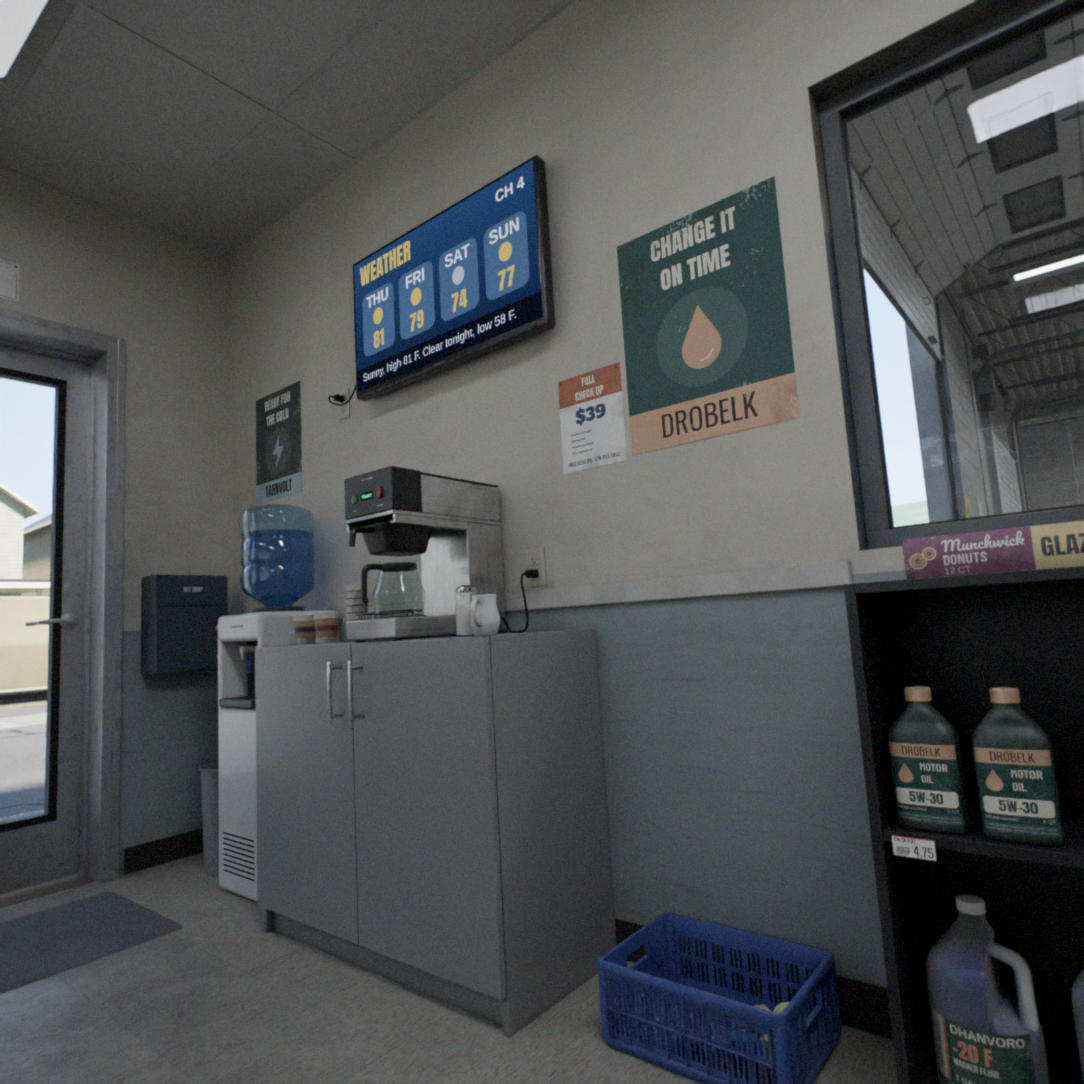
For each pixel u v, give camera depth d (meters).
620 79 2.002
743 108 1.757
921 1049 1.208
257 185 2.909
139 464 2.982
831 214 1.674
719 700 1.711
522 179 2.118
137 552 2.935
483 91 2.358
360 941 1.818
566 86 2.129
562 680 1.804
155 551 2.991
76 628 2.870
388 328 2.489
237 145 2.663
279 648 2.137
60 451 2.899
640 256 1.924
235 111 2.497
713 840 1.700
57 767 2.761
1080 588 1.268
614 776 1.886
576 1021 1.565
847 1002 1.489
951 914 1.365
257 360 3.206
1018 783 1.084
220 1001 1.740
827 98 1.698
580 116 2.088
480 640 1.608
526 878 1.614
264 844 2.129
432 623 1.905
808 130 1.650
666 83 1.904
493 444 2.238
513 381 2.199
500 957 1.524
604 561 1.945
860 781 1.500
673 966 1.671
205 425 3.226
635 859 1.832
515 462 2.174
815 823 1.553
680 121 1.870
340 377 2.788
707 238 1.798
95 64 2.262
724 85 1.794
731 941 1.597
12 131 2.532
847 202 1.652
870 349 1.622
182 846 2.932
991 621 1.350
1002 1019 1.119
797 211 1.656
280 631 2.483
